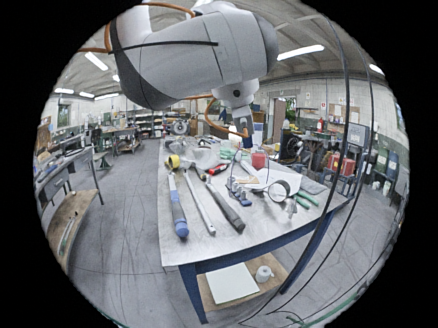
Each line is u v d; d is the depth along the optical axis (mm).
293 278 704
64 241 617
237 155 913
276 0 1181
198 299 395
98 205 1697
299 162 2768
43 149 1588
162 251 285
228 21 83
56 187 672
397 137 1403
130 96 124
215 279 759
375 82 1542
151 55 98
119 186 2324
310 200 490
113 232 1289
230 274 798
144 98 129
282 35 2682
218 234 351
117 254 1030
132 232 1356
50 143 2204
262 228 372
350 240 1160
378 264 575
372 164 2361
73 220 926
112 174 2820
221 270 828
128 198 1990
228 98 234
